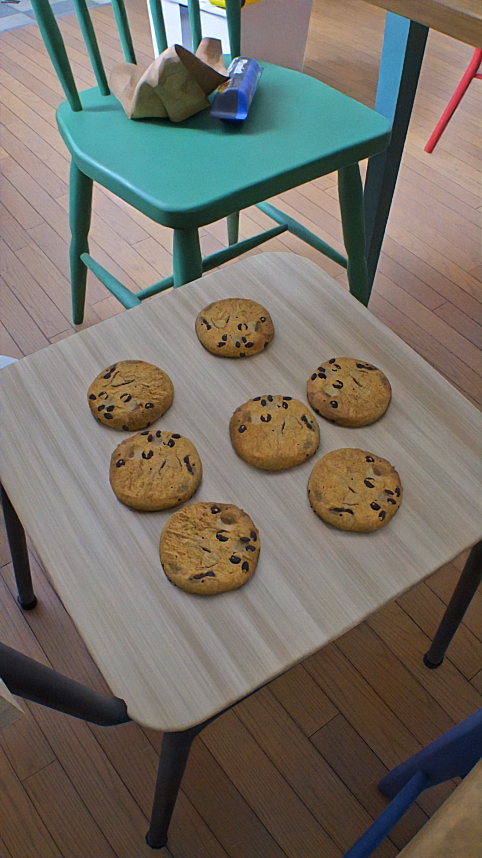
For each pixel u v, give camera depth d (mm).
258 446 499
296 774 766
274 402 527
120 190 766
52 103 1863
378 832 548
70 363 567
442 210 1518
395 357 577
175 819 731
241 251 1106
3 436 517
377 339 590
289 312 610
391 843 713
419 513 479
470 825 345
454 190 1578
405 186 1580
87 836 714
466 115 1861
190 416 532
